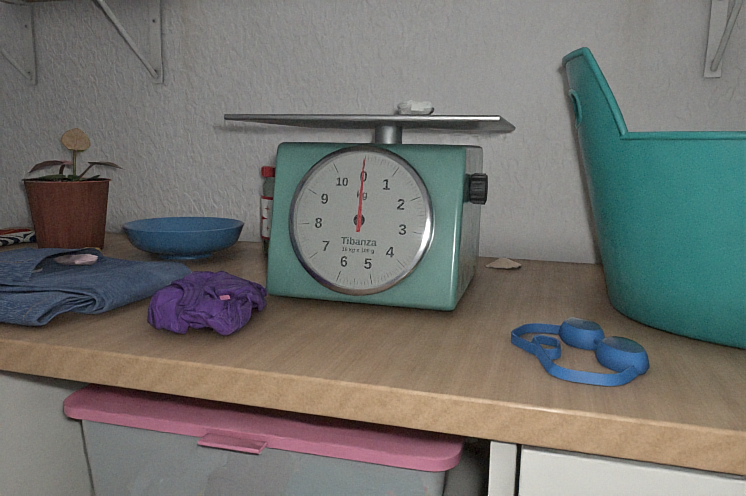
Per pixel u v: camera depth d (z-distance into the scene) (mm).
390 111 942
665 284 537
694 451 371
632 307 582
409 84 928
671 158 497
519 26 874
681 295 528
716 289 505
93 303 618
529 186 903
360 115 570
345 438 541
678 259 520
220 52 1003
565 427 390
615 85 852
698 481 376
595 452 387
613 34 843
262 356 475
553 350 478
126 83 1058
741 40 804
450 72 909
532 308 634
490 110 902
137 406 598
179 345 497
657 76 837
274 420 580
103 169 1097
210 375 455
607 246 601
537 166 896
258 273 780
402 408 418
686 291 523
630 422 378
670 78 833
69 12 1067
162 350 485
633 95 848
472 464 906
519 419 397
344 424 574
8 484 611
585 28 852
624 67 846
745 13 798
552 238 906
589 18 848
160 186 1071
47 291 571
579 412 387
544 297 682
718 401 406
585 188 883
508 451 423
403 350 496
